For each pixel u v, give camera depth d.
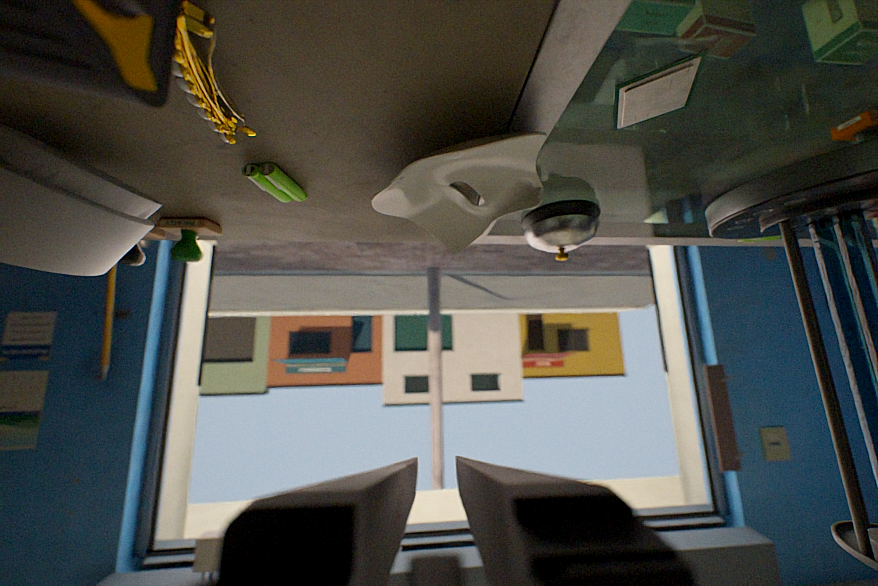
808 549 1.396
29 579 1.146
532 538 0.055
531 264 3.370
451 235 0.312
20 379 1.250
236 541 0.058
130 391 1.280
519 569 0.057
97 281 1.342
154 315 1.354
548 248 0.307
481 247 2.651
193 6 0.104
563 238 0.286
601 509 0.062
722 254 1.617
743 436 1.461
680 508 1.519
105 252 0.190
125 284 1.349
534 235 0.299
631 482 2.217
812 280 1.635
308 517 0.059
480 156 0.199
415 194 0.238
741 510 1.402
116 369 1.289
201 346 1.630
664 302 1.837
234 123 0.158
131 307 1.335
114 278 1.285
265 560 0.057
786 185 0.218
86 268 0.187
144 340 1.317
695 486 1.643
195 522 1.821
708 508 1.515
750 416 1.480
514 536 0.060
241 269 3.399
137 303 1.340
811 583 1.372
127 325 1.322
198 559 1.116
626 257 3.104
